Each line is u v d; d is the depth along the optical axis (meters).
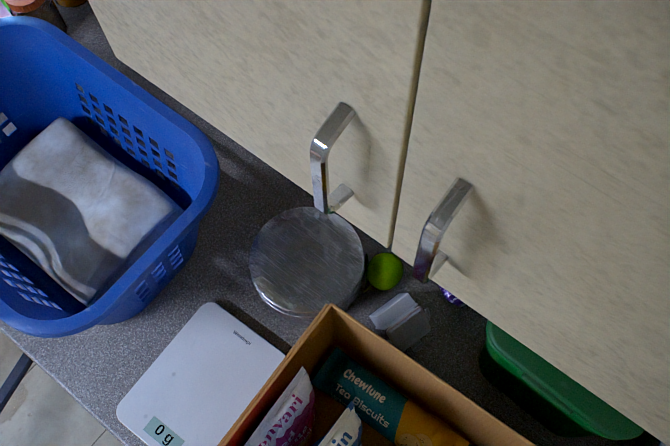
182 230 0.867
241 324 1.010
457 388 0.979
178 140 0.959
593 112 0.259
